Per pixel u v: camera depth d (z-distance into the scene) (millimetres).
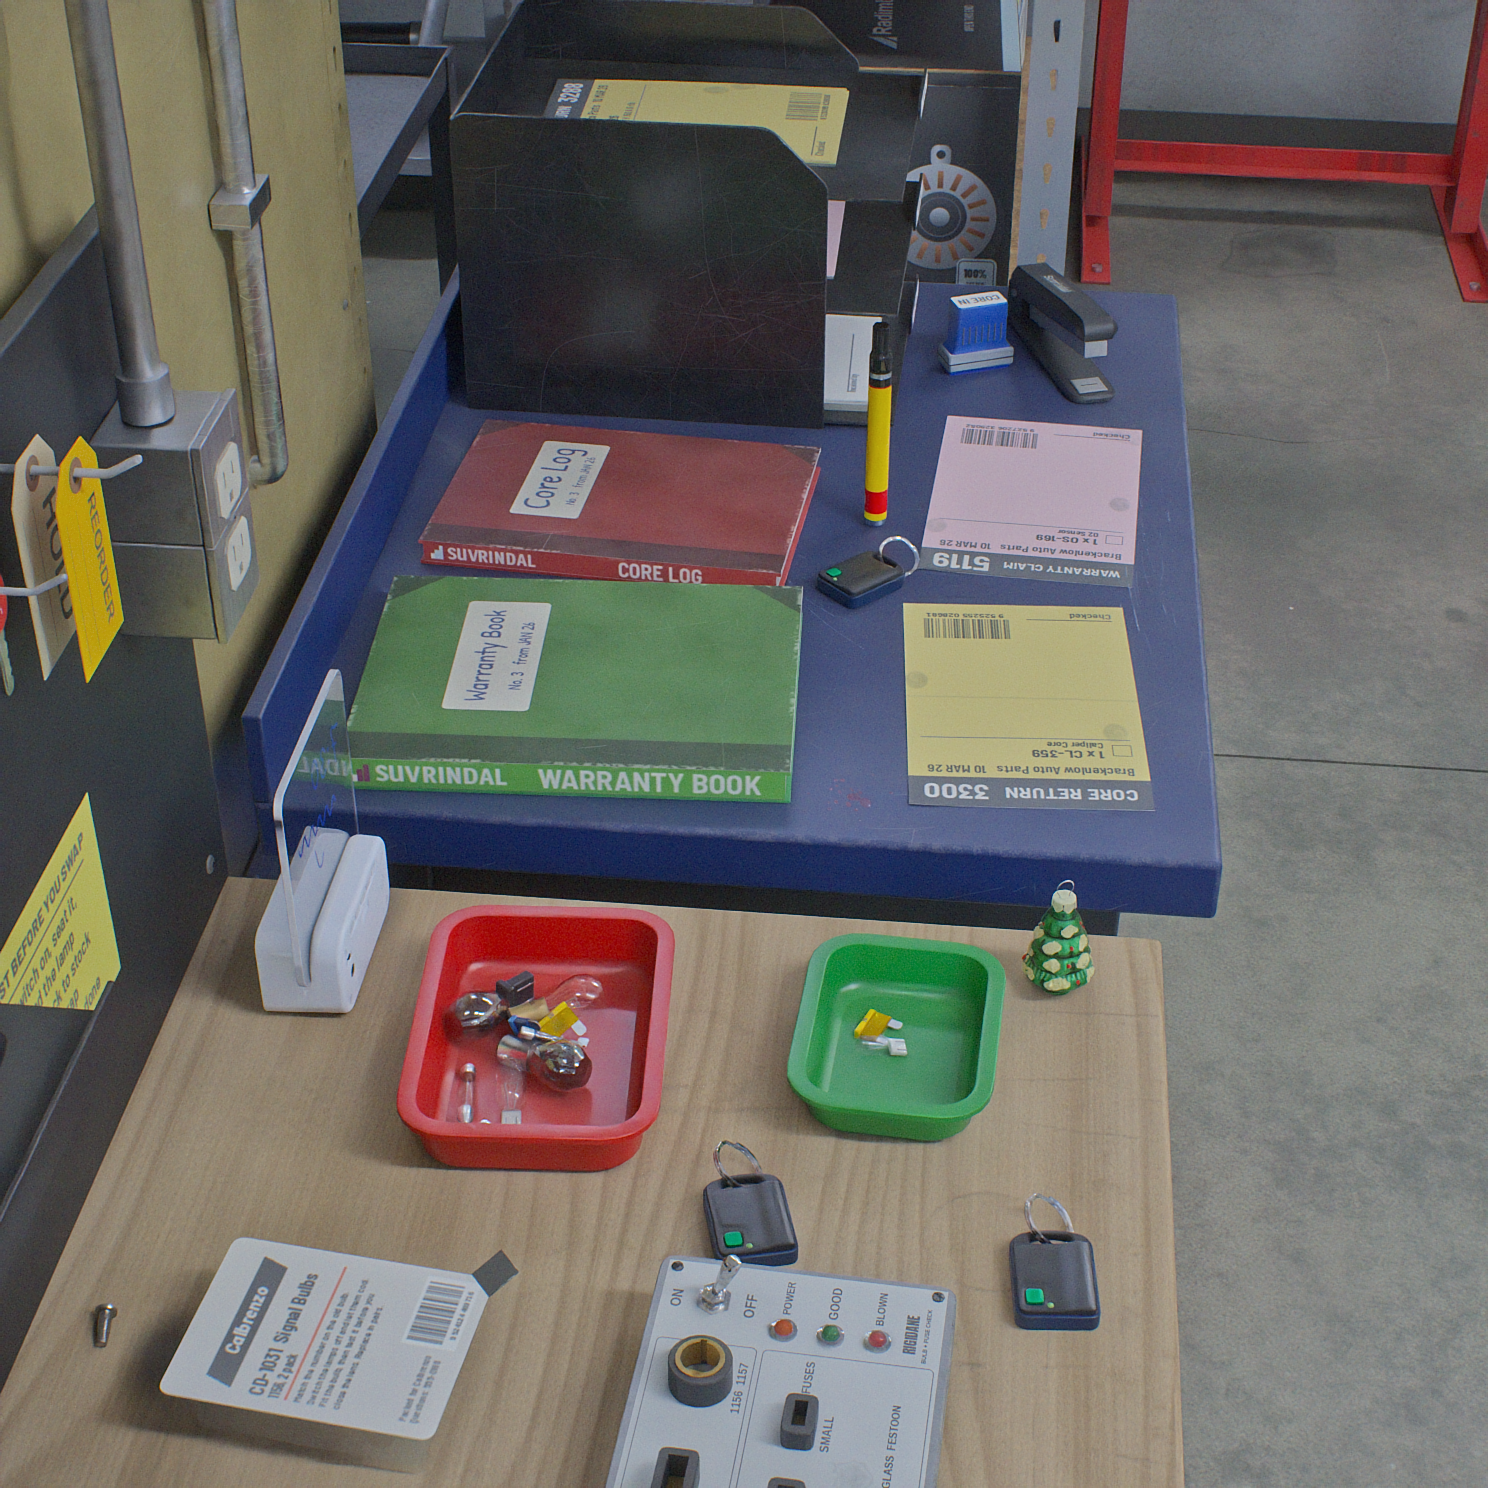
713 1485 992
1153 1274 1134
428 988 1241
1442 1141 2473
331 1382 1039
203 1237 1151
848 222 1865
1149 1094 1231
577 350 1779
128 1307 1116
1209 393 3779
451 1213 1164
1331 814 2914
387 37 4348
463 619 1544
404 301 4034
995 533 1672
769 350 1760
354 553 1578
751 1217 1147
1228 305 4030
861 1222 1160
